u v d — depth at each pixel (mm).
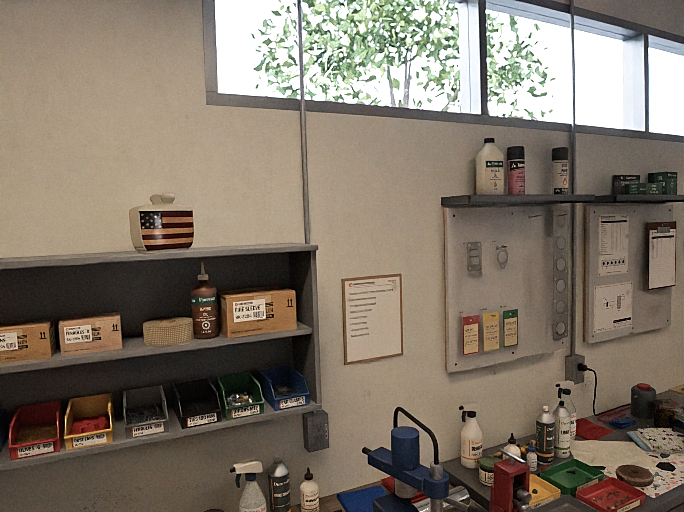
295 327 1391
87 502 1340
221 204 1458
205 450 1478
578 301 2161
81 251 1302
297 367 1536
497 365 1972
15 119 1216
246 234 1496
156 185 1376
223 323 1334
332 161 1606
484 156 1786
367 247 1681
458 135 1821
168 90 1374
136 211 1231
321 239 1605
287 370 1542
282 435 1585
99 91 1297
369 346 1698
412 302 1774
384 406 1748
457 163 1826
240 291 1399
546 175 2031
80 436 1142
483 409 1953
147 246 1202
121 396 1349
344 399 1676
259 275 1503
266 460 1566
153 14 1343
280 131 1524
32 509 1279
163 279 1382
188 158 1409
